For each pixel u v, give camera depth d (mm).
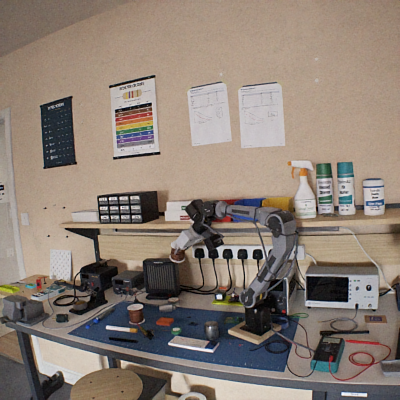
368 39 1294
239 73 1535
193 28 1606
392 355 836
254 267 1579
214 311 1326
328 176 1269
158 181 1748
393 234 1286
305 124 1437
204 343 1048
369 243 1329
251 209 1055
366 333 991
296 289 1473
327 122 1399
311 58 1400
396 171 1299
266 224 998
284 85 1458
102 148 1877
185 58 1636
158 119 1721
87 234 1827
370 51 1296
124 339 1106
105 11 1809
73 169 1977
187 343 1055
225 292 1439
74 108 1943
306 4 1382
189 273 1718
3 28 1779
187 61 1633
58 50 1972
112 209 1549
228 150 1587
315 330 1073
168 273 1503
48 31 1948
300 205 1236
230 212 1111
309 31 1391
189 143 1662
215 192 1628
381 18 1260
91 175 1923
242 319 1193
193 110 1640
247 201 1445
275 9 1439
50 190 2072
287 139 1474
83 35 1884
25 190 2175
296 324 1134
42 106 2042
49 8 1661
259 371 871
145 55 1724
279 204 1392
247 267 1593
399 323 1014
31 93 2092
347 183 1202
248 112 1533
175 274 1495
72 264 2045
